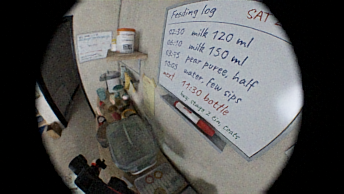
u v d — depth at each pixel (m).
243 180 0.122
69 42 1.397
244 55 0.096
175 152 0.412
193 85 0.206
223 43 0.117
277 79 0.061
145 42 0.364
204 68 0.168
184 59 0.204
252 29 0.067
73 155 0.718
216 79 0.153
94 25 0.713
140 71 0.502
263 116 0.089
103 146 0.464
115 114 0.692
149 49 0.349
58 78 1.055
